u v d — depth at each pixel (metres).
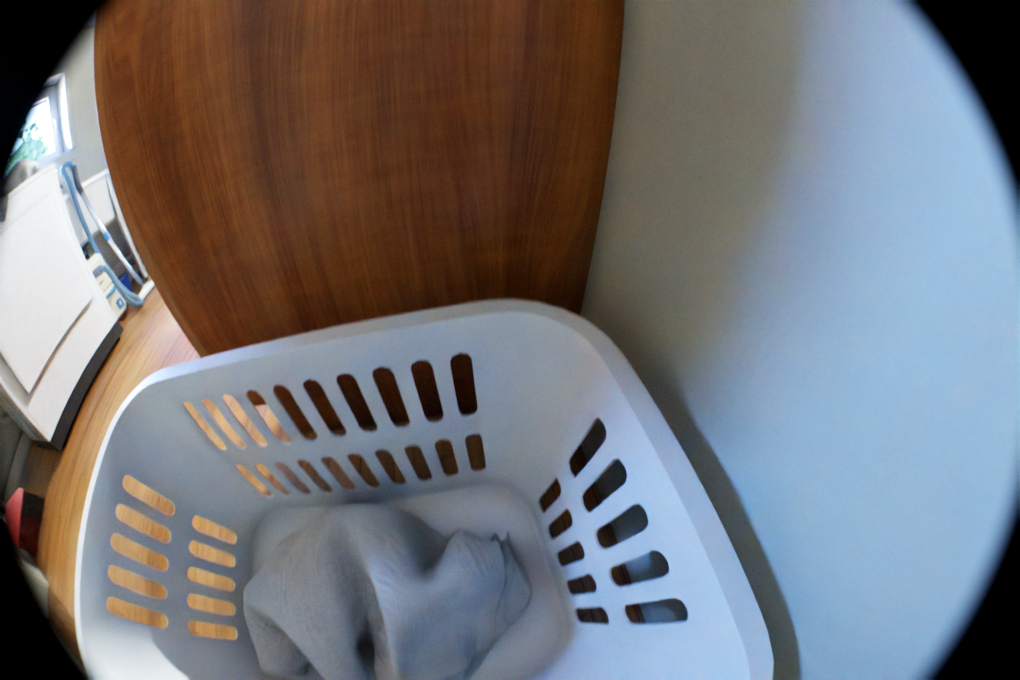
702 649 0.096
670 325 0.220
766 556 0.120
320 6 0.096
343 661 0.164
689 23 0.097
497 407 0.313
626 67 0.176
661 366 0.239
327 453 0.295
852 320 0.076
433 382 0.425
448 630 0.220
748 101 0.094
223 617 0.163
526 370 0.280
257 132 0.153
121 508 0.216
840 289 0.080
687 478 0.148
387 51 0.146
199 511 0.218
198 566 0.173
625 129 0.212
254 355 0.207
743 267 0.140
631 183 0.229
